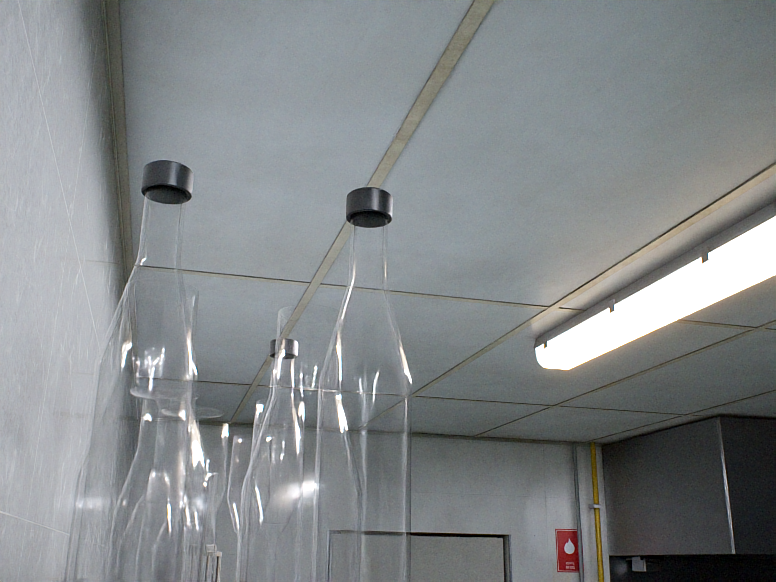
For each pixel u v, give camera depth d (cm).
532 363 270.9
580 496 431.0
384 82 114.6
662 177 141.0
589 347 215.1
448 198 150.4
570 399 326.3
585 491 432.6
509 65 110.2
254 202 153.4
